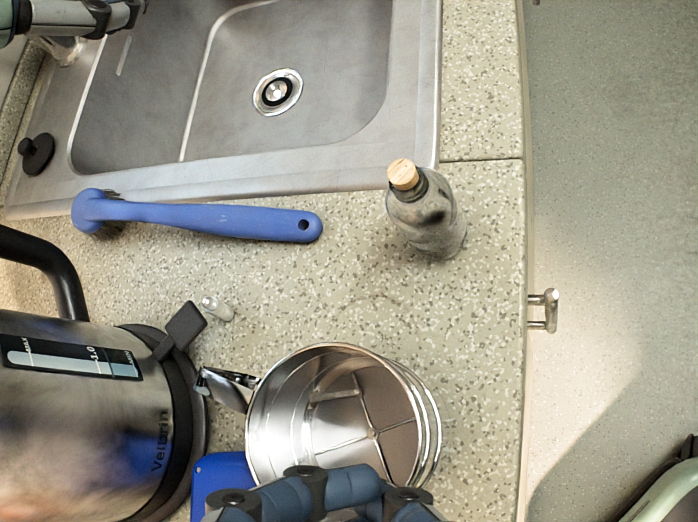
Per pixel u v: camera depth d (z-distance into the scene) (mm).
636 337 1098
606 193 1208
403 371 282
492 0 406
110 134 594
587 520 1025
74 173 521
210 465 348
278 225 395
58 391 273
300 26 702
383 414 334
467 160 377
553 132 1296
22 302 500
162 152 676
